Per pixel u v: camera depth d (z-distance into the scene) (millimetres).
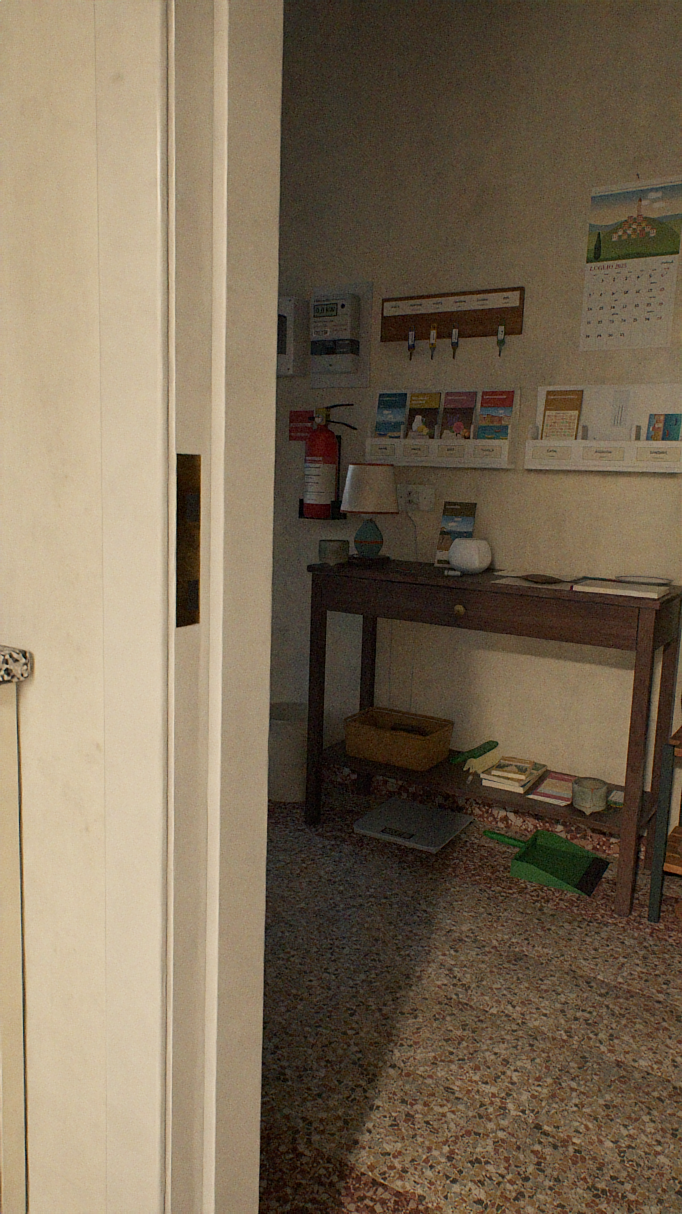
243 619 795
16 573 836
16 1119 909
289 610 3070
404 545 2799
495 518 2626
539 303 2483
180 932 789
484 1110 1516
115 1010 816
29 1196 940
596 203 2366
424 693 2824
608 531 2454
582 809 2277
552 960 1988
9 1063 893
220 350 734
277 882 2313
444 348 2649
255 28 722
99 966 838
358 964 1943
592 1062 1649
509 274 2518
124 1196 840
